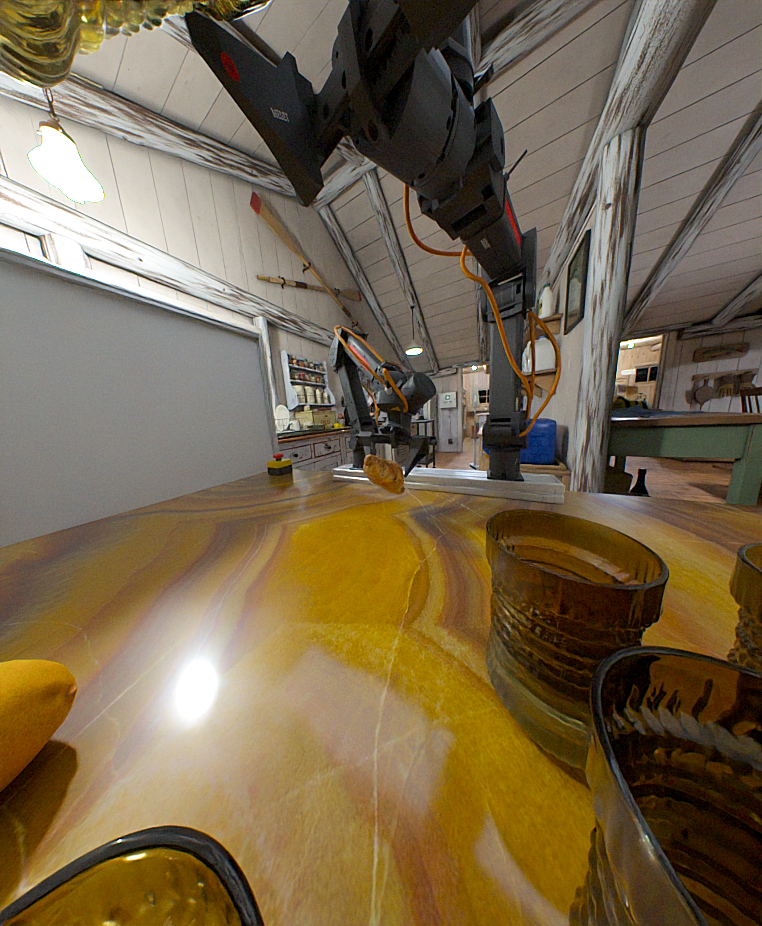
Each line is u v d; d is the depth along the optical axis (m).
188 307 1.379
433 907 0.086
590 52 1.497
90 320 0.501
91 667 0.185
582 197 1.062
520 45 1.434
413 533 0.356
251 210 1.819
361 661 0.175
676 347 3.248
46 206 0.914
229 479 0.781
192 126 1.376
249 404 0.843
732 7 1.312
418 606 0.221
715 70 1.487
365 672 0.167
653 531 0.315
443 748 0.126
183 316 0.652
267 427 0.914
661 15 0.567
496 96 1.707
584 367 0.983
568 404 1.266
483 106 0.182
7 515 0.417
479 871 0.092
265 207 1.847
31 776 0.127
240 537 0.384
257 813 0.110
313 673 0.169
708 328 3.003
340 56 0.131
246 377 0.831
